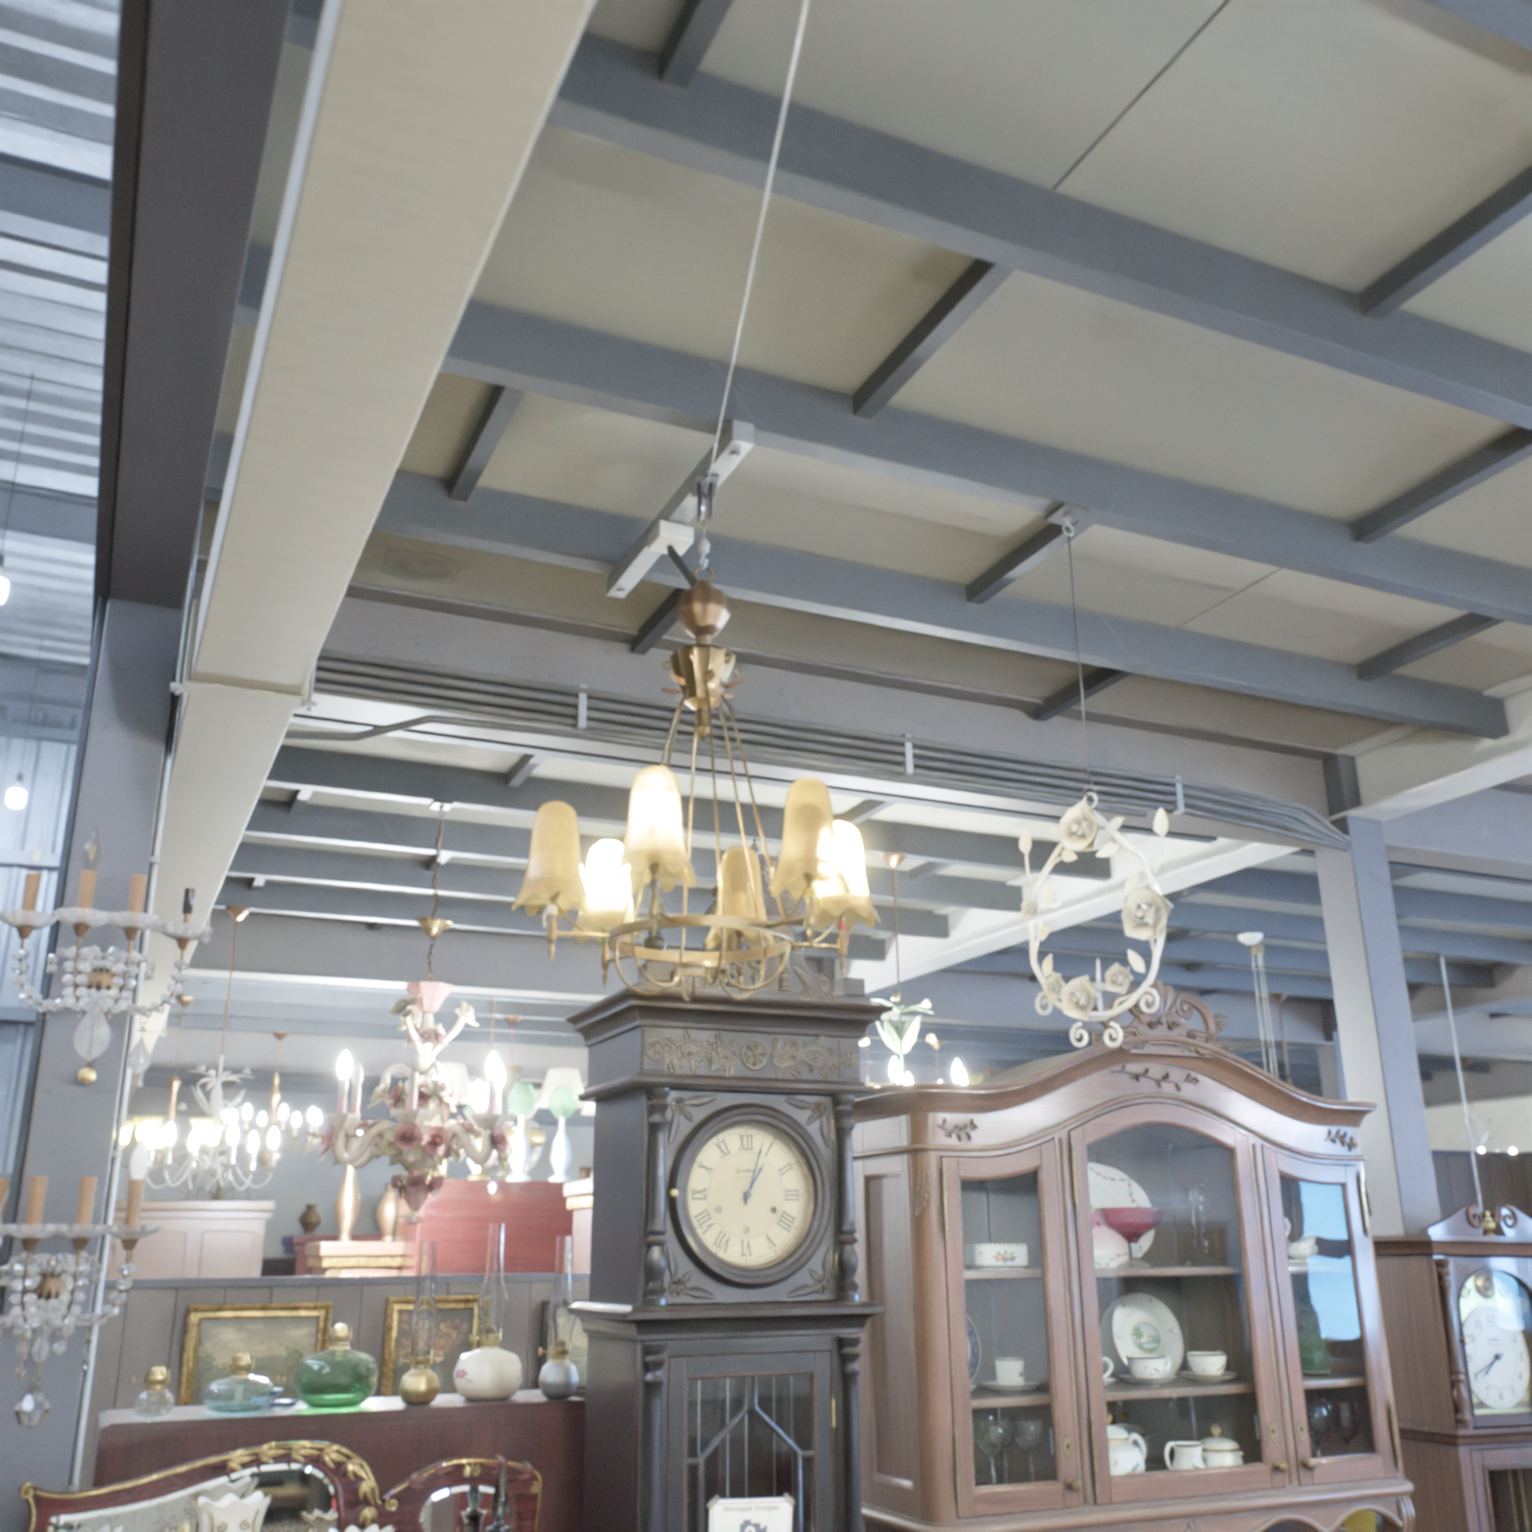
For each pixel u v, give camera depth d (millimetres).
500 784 4698
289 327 1688
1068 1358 3172
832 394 2634
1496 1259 3805
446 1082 4266
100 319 8583
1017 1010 8161
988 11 1835
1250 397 2672
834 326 2457
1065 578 3386
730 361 2551
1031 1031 9568
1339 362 2361
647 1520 2690
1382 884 4478
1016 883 6146
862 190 1980
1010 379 2610
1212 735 4394
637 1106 2987
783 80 1940
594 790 4830
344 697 3277
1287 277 2317
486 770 4693
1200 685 4036
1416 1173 4193
